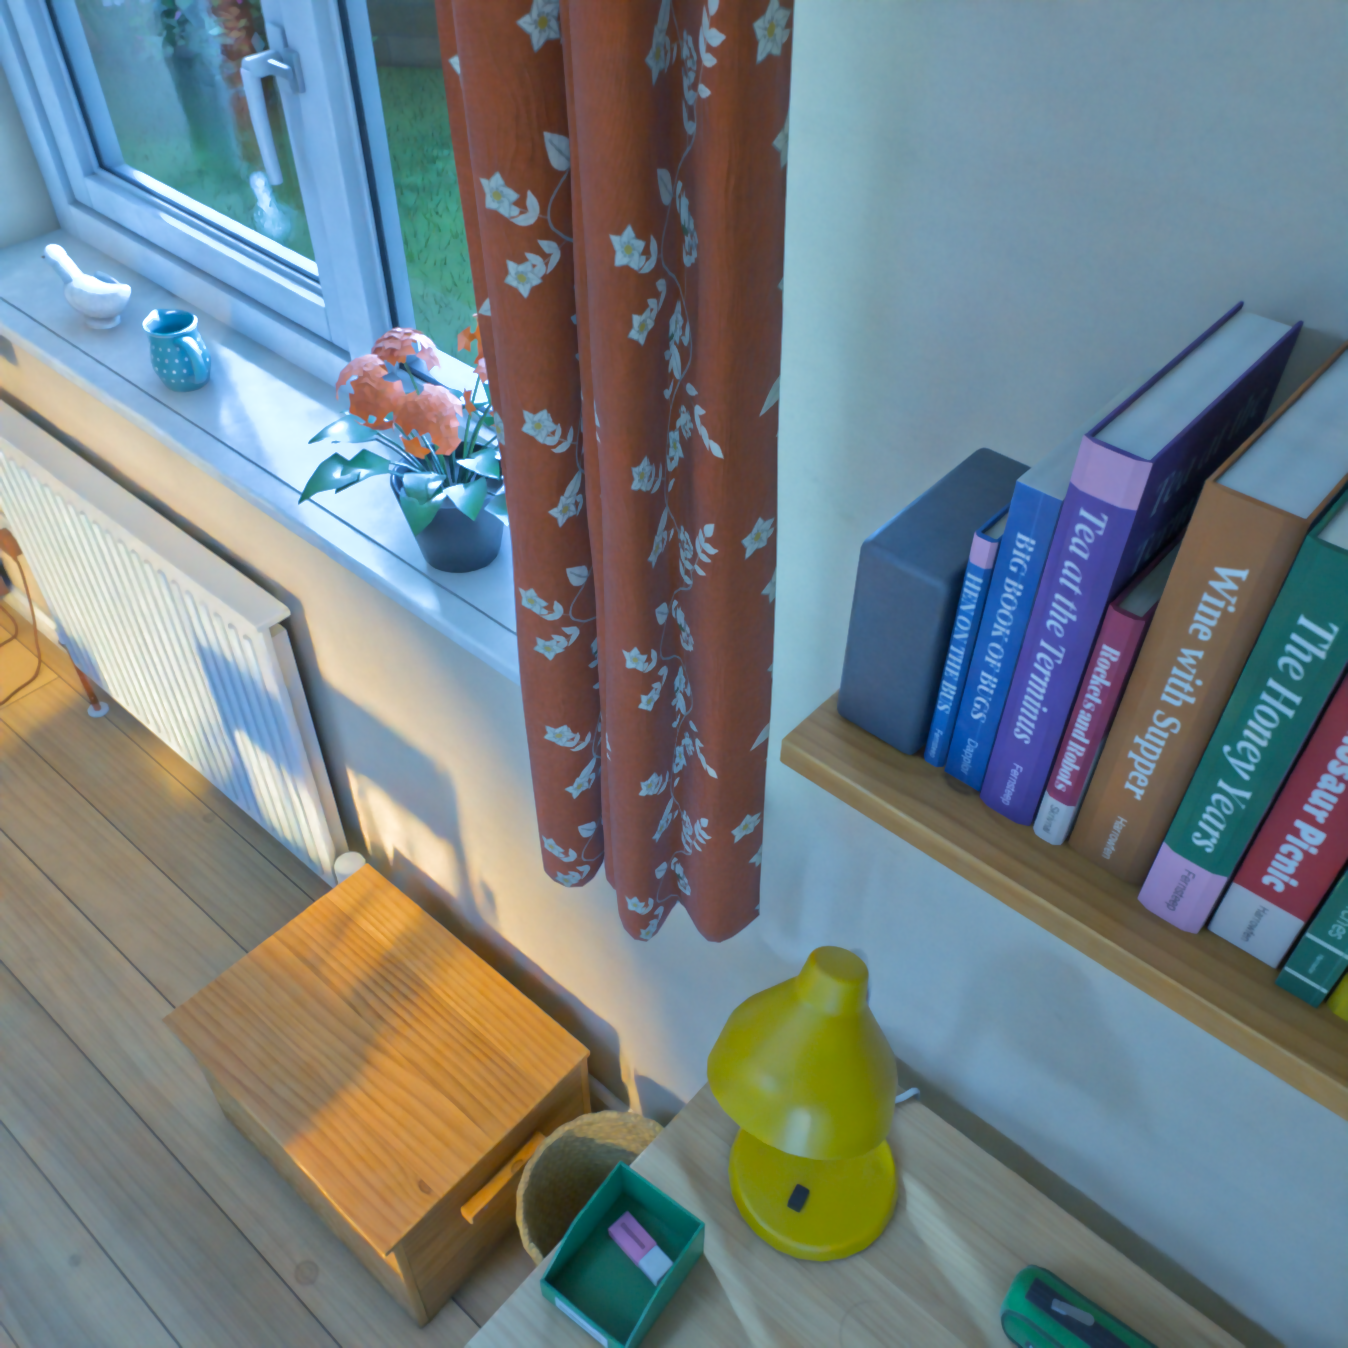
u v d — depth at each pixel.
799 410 0.873
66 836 2.314
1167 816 0.606
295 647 1.780
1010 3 0.630
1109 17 0.602
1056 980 1.022
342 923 1.830
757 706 0.978
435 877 1.905
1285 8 0.553
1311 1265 1.000
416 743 1.670
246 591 1.669
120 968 2.118
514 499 0.892
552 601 0.949
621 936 1.558
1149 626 0.563
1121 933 0.624
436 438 1.200
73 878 2.247
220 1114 1.937
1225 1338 1.042
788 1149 0.800
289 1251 1.794
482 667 1.418
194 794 2.388
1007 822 0.673
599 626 0.973
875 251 0.760
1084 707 0.596
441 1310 1.740
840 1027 0.808
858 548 0.907
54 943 2.152
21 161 1.876
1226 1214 1.038
